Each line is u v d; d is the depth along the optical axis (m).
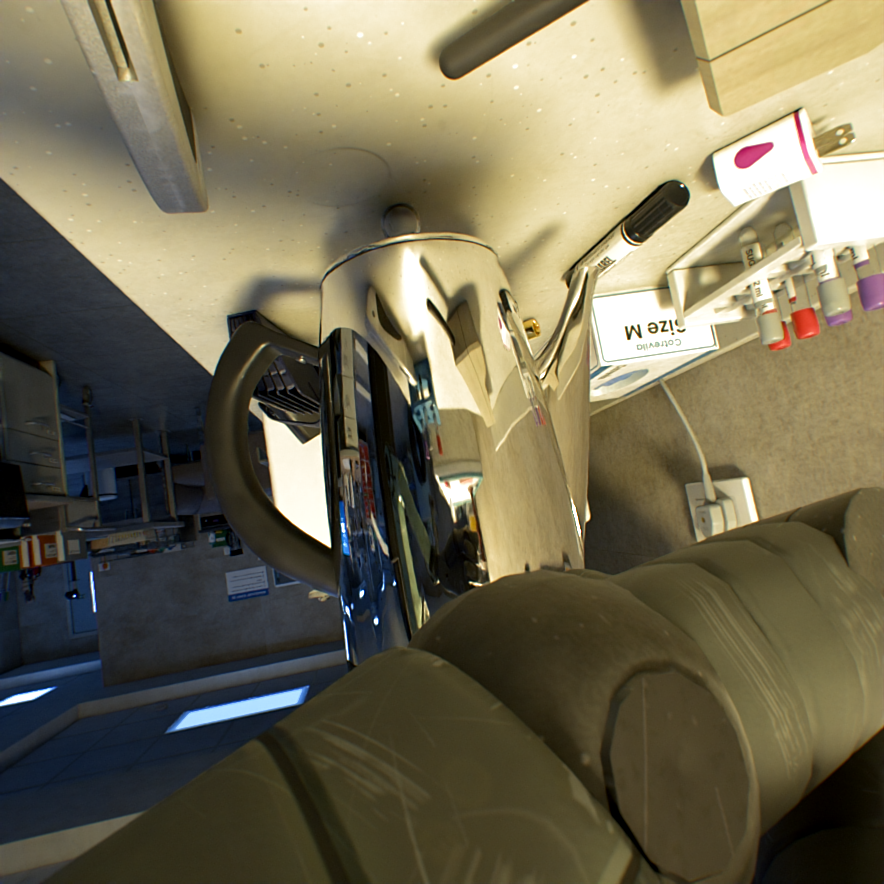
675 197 0.354
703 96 0.281
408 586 0.252
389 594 0.256
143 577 6.683
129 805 3.228
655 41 0.240
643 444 0.855
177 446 5.952
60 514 2.980
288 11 0.197
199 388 3.950
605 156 0.318
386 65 0.228
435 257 0.279
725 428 0.661
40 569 9.300
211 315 0.443
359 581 0.267
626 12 0.222
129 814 3.113
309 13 0.199
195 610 6.706
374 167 0.292
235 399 0.320
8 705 7.134
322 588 0.306
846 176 0.359
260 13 0.196
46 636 9.278
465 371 0.265
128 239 0.319
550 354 0.305
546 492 0.270
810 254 0.376
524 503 0.260
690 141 0.318
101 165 0.257
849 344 0.483
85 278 2.189
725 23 0.175
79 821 3.133
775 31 0.182
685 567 0.050
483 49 0.193
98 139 0.241
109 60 0.153
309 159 0.277
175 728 5.010
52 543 3.176
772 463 0.594
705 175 0.359
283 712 4.945
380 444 0.262
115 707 5.948
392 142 0.275
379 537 0.259
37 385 2.787
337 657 6.284
